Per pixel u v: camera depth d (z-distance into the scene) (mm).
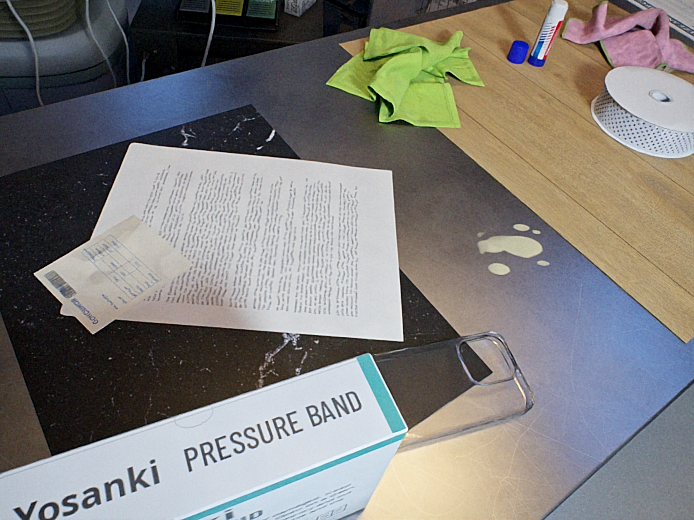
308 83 673
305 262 484
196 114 608
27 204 492
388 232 521
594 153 643
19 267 447
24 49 1434
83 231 479
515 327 468
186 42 1560
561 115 688
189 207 511
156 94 624
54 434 364
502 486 378
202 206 514
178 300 443
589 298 498
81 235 476
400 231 526
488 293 489
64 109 588
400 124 639
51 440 362
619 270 524
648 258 539
